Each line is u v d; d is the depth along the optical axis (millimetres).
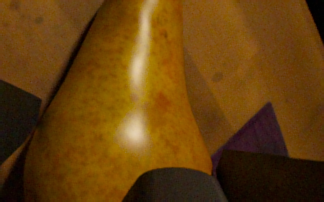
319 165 74
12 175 159
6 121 98
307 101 209
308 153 218
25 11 149
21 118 108
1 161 102
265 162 96
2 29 147
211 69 182
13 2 147
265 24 188
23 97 105
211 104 185
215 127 189
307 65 204
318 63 207
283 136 207
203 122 186
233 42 183
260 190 95
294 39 197
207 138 188
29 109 113
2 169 157
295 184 80
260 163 98
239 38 184
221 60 183
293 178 82
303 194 76
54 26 154
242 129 192
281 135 202
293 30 196
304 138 214
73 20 156
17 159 159
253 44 188
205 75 181
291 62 199
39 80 156
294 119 207
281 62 196
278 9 190
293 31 196
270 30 190
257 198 95
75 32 157
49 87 158
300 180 79
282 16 191
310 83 207
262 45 190
